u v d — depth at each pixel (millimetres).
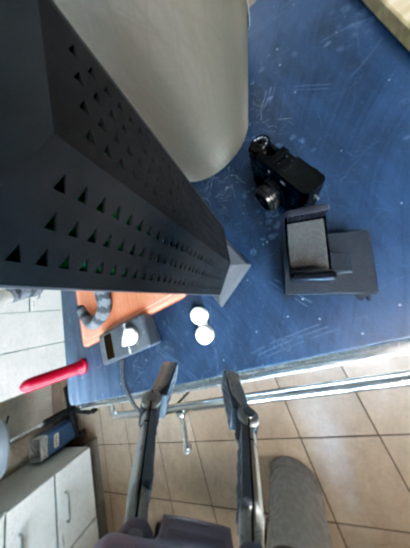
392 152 188
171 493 1017
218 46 158
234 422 97
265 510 796
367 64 211
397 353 191
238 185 270
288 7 271
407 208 177
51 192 52
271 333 220
